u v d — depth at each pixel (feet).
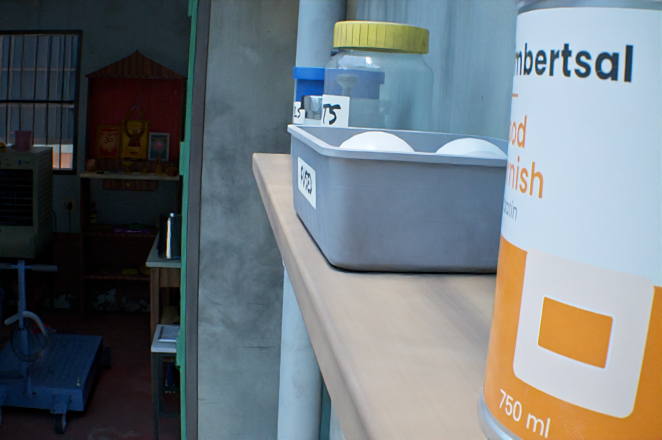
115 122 16.711
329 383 0.908
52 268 10.819
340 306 1.049
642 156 0.507
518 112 0.628
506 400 0.630
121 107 16.670
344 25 1.969
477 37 2.105
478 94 2.095
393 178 1.205
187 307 7.278
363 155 1.178
